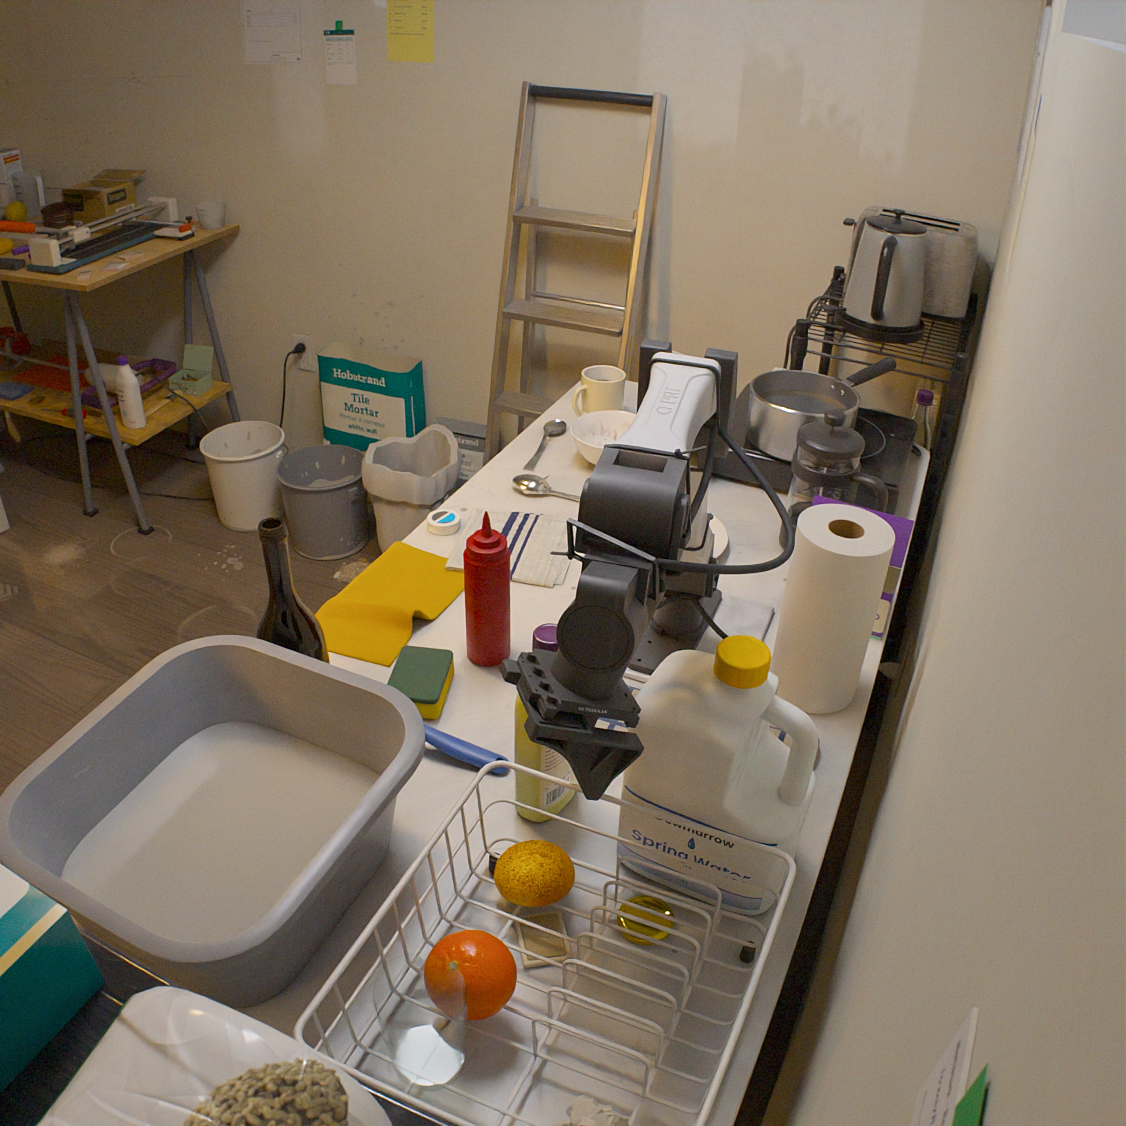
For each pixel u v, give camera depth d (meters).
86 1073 0.290
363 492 2.640
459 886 0.905
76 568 2.640
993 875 0.298
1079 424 0.368
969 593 0.724
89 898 0.718
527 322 2.489
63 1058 0.402
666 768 0.853
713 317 2.369
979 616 0.599
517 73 2.230
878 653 1.258
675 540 0.736
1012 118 1.842
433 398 2.842
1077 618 0.283
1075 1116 0.143
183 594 2.556
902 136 1.960
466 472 2.800
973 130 1.890
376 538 2.816
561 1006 0.804
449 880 0.940
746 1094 1.464
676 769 0.848
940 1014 0.305
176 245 2.587
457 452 2.536
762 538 1.485
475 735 1.113
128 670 2.287
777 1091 1.288
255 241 2.804
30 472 3.105
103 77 2.704
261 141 2.612
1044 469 0.449
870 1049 0.456
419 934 0.884
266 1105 0.284
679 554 0.752
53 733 2.088
